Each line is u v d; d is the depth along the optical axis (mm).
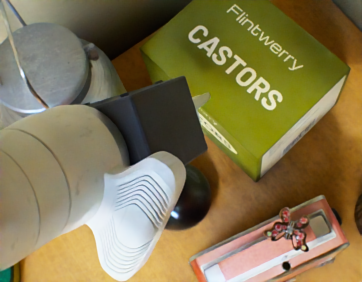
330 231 516
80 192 320
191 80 603
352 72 697
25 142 304
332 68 593
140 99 364
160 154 332
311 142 674
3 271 631
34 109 482
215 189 667
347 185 654
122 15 712
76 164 319
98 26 699
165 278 641
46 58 495
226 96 594
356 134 672
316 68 595
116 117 364
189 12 628
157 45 619
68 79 487
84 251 658
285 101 586
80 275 650
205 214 638
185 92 419
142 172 326
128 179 332
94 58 513
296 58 600
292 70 596
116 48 767
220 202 662
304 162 667
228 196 663
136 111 358
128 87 717
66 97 483
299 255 520
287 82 593
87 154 328
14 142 300
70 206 316
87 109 364
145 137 361
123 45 771
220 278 512
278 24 614
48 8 612
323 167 663
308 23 722
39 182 293
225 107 590
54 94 484
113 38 742
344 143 670
